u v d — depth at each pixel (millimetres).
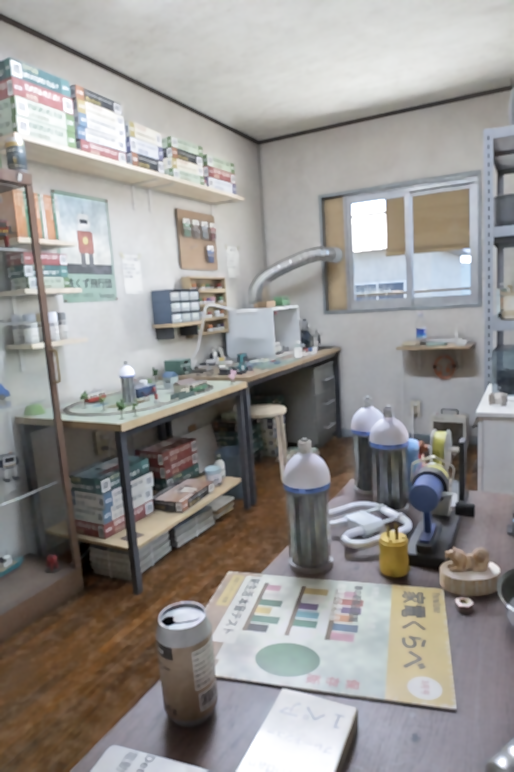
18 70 1966
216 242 3596
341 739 441
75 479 2194
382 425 918
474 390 3675
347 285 4001
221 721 492
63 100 2151
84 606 2002
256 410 3273
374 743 456
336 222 3977
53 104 2108
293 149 3983
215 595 704
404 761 435
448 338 3659
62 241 2218
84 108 2251
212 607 676
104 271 2668
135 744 471
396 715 485
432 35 2541
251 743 444
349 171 3816
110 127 2393
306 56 2691
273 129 3829
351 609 651
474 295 3643
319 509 742
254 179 4058
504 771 388
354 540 789
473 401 3690
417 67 2904
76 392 2523
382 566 732
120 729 489
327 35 2483
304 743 439
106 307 2689
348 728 452
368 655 565
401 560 721
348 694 511
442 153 3508
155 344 3041
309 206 4002
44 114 2068
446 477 780
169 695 481
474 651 564
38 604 1935
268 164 4097
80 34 2319
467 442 3590
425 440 3890
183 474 2800
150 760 406
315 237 4022
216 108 3339
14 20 2159
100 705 1486
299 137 3945
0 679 1617
